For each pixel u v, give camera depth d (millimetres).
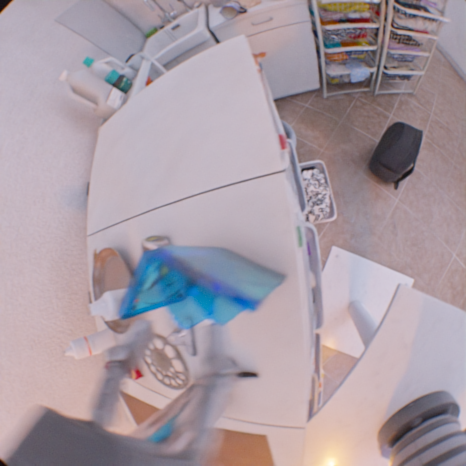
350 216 1102
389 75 755
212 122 306
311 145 1221
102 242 427
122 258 344
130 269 352
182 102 345
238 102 288
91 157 597
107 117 520
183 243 311
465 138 654
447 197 787
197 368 288
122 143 428
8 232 281
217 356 81
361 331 687
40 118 348
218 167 293
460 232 730
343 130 1126
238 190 277
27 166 337
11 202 291
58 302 416
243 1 508
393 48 543
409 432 122
